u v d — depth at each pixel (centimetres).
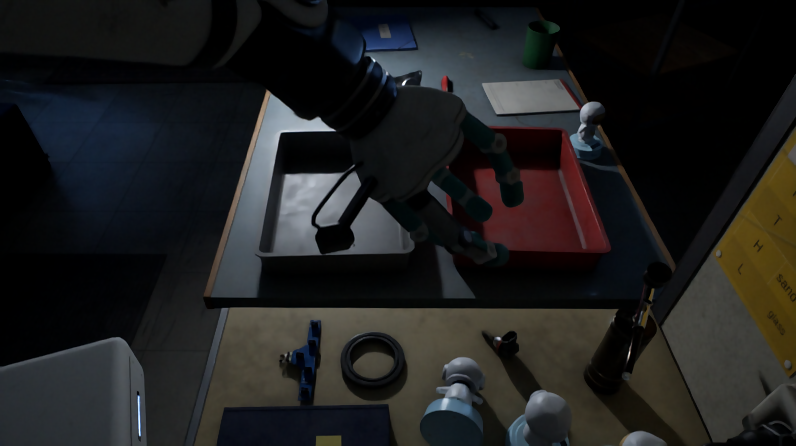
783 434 45.3
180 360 162.9
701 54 205.7
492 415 65.7
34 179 222.2
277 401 67.2
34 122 258.7
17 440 48.0
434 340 73.7
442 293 84.7
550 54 135.9
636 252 91.1
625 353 61.0
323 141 108.9
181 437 145.5
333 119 37.3
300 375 69.8
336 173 106.7
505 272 87.9
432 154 37.3
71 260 192.5
